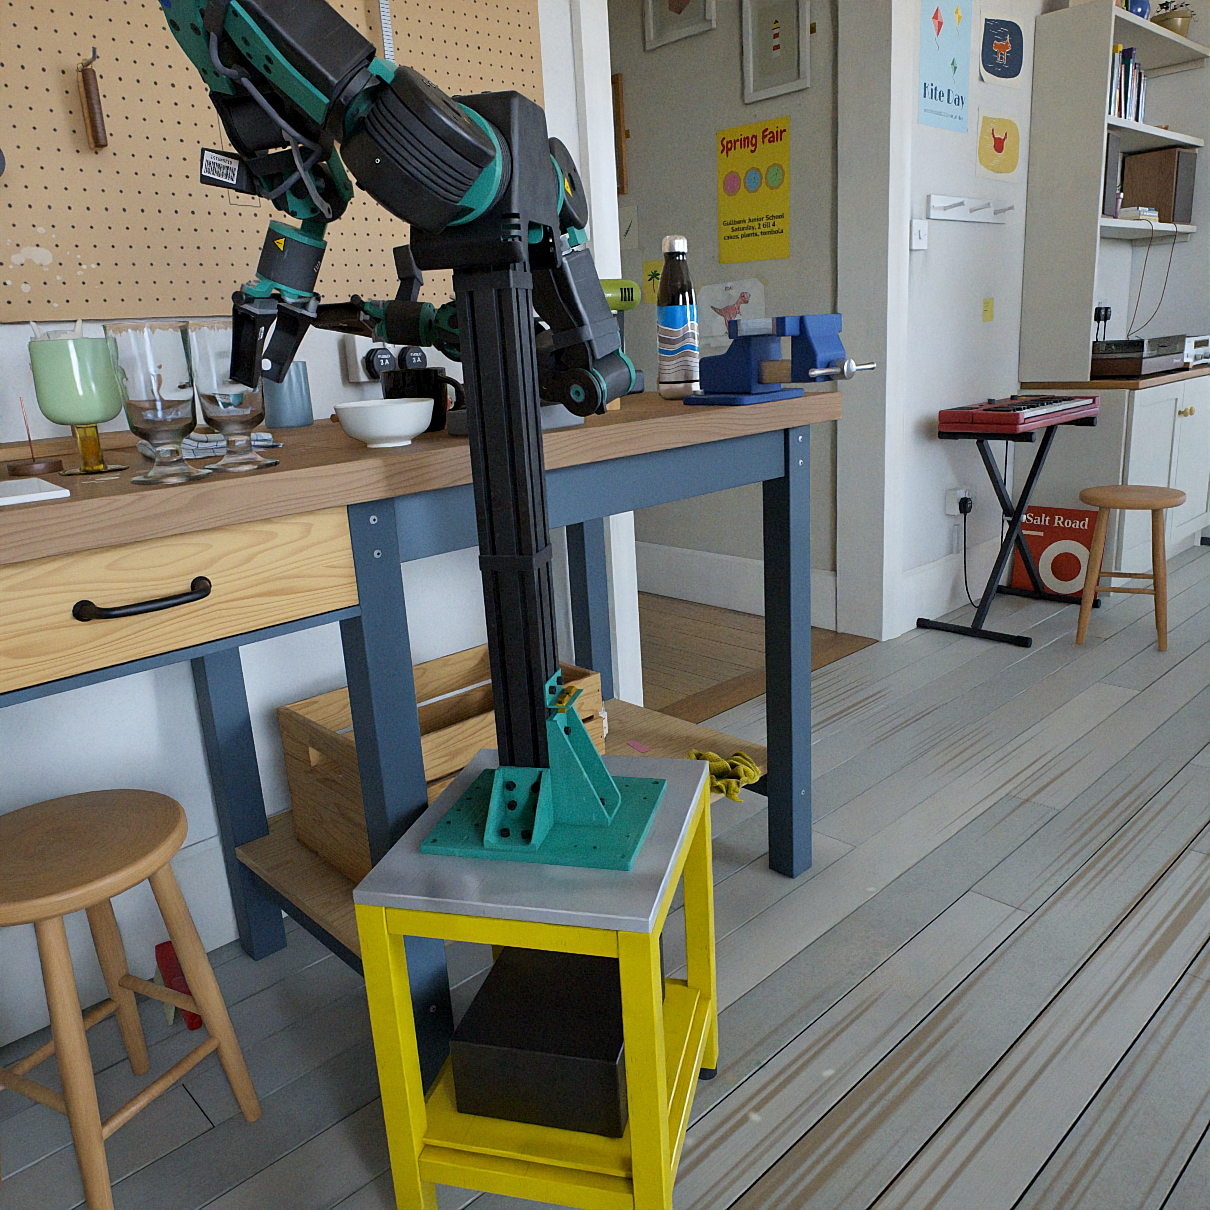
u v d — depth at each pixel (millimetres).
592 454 1275
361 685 1173
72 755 1552
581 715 1648
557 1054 1084
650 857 1050
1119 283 4104
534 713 1093
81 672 930
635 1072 990
